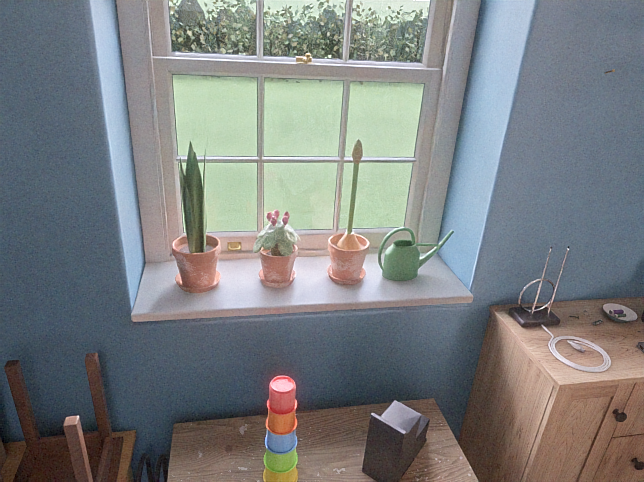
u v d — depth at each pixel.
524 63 1.341
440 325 1.699
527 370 1.505
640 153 1.541
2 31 1.080
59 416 1.564
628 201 1.616
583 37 1.338
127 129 1.468
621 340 1.551
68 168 1.234
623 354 1.485
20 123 1.168
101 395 1.413
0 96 1.135
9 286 1.341
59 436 1.474
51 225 1.289
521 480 1.561
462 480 1.442
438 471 1.466
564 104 1.416
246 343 1.576
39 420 1.556
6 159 1.197
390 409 1.393
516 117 1.406
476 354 1.794
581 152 1.499
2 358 1.434
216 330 1.533
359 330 1.641
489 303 1.697
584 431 1.491
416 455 1.507
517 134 1.430
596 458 1.551
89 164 1.239
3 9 1.063
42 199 1.256
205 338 1.538
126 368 1.531
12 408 1.517
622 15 1.332
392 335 1.678
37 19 1.082
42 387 1.504
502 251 1.608
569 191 1.554
